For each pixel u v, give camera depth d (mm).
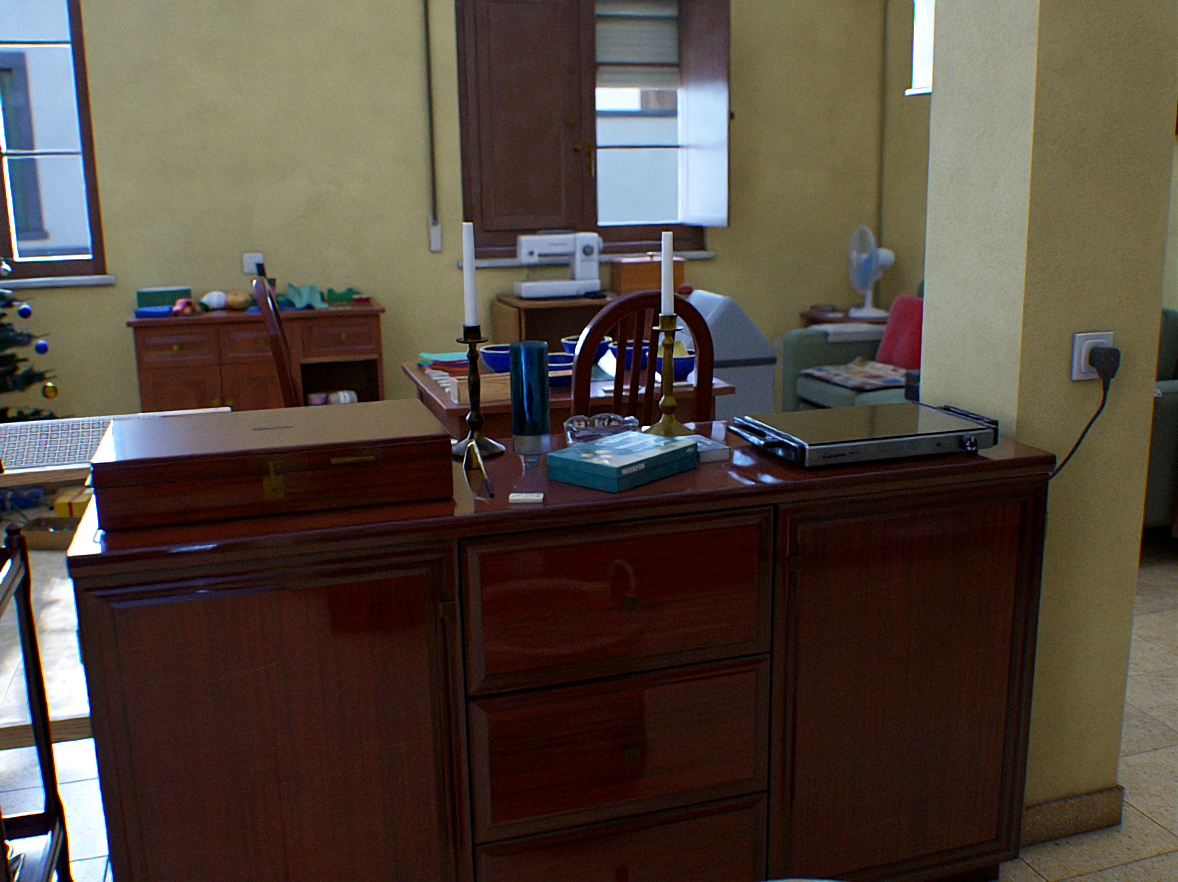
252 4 4712
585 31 5190
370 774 1612
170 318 4402
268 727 1553
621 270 5169
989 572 1869
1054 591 2077
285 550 1490
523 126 5191
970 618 1876
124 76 4622
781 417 1944
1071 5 1842
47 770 1849
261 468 1546
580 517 1605
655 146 5434
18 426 2306
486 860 1685
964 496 1815
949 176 2099
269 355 4557
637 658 1696
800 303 5752
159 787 1524
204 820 1552
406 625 1583
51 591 3672
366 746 1602
